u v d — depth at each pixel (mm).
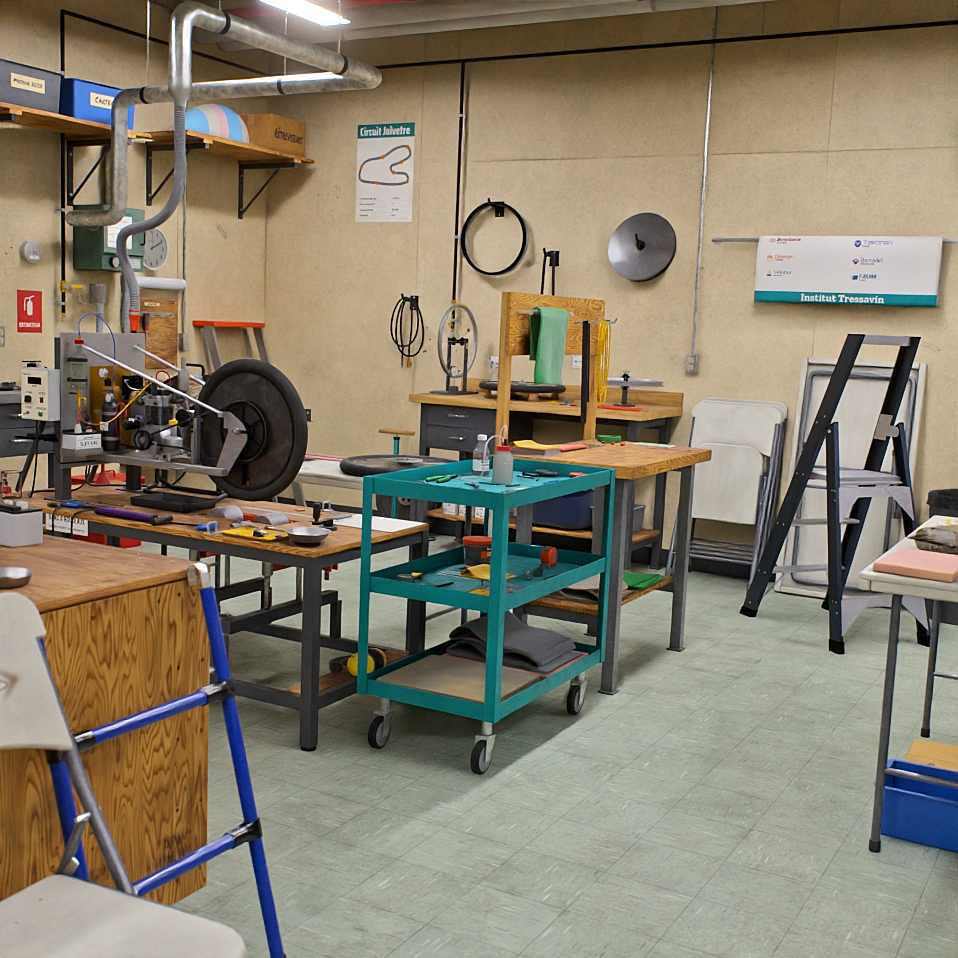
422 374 7342
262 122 7155
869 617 5678
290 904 2681
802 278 6063
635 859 2983
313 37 6910
